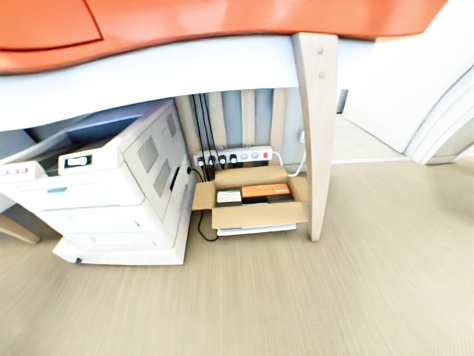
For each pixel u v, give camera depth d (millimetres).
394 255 524
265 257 587
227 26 184
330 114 277
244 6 168
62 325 418
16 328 421
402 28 181
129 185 317
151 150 422
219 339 402
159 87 267
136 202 346
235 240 651
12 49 180
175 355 371
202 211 773
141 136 369
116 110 557
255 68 256
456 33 716
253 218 528
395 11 171
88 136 466
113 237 472
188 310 465
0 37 173
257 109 715
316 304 449
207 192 630
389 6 168
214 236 672
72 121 673
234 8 169
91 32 172
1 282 530
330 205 751
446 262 476
